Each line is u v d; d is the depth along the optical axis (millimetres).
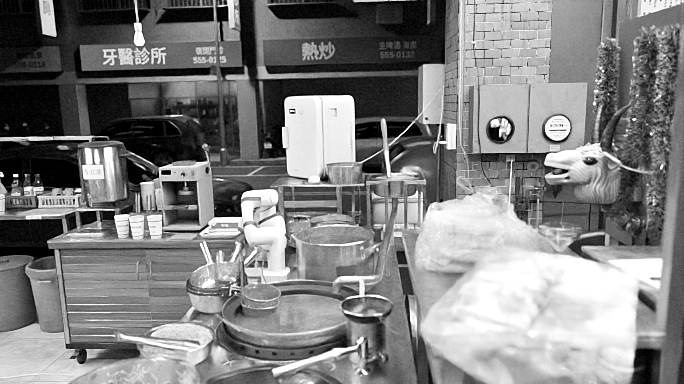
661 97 1716
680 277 1054
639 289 1260
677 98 1021
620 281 1363
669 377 1093
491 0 3274
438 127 4046
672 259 1049
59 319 3954
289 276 2455
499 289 1114
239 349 1814
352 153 3654
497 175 3464
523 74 3341
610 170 1960
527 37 3300
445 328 1117
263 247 2593
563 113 3233
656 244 1840
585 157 1962
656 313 1170
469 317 1123
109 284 3284
